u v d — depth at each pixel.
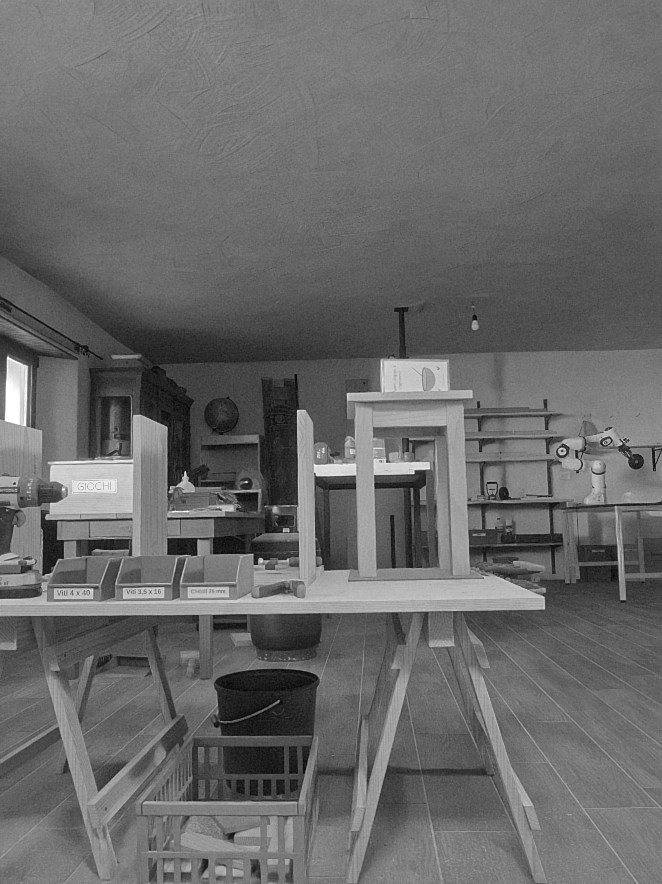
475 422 7.658
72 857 1.377
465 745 2.040
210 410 7.454
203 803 1.223
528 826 1.254
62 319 5.573
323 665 3.248
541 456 7.383
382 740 1.283
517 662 3.207
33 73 2.757
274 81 2.880
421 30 2.585
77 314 5.872
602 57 2.744
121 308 5.886
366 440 1.702
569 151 3.465
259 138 3.302
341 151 3.454
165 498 1.708
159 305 5.798
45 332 5.237
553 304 6.003
